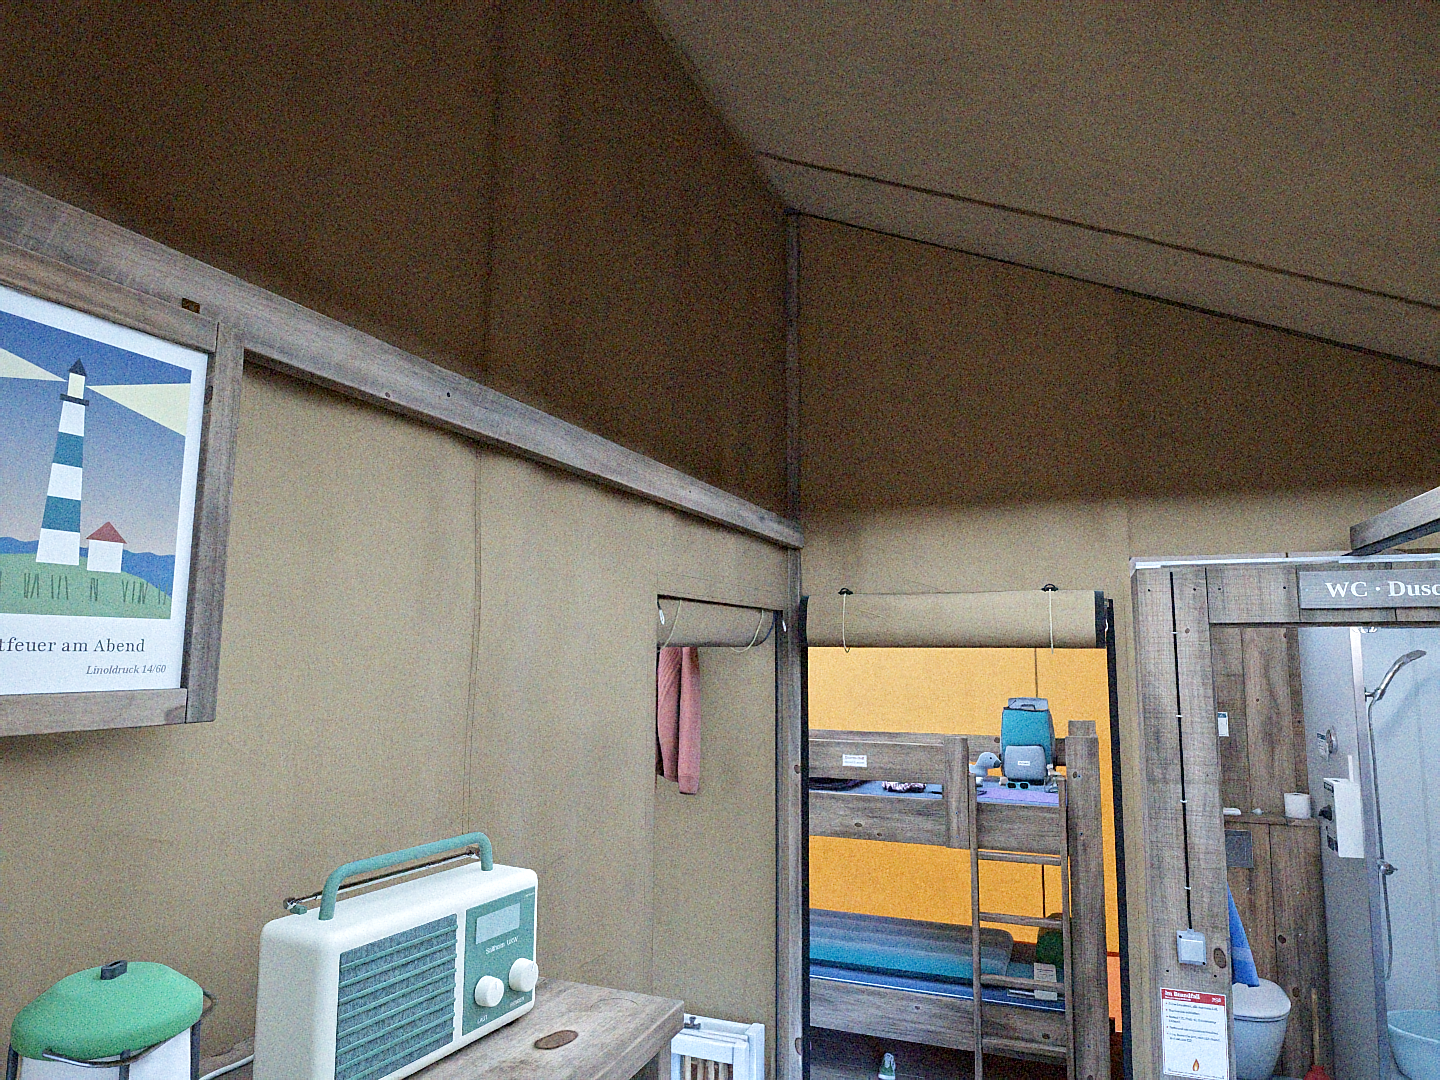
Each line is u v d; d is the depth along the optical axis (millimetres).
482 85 1365
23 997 728
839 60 1872
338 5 1102
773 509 2594
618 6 1829
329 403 1071
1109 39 1481
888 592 2644
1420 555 2195
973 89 1779
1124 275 2383
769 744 2720
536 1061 818
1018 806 3757
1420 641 4006
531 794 1447
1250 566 2334
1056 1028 3595
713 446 2255
